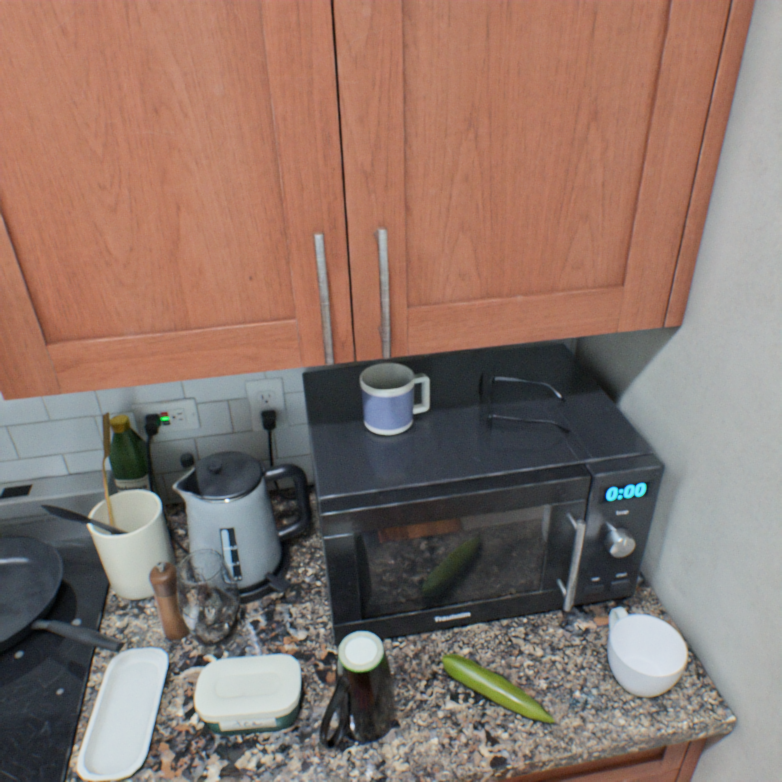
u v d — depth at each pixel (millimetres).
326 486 948
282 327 857
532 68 756
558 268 893
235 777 896
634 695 982
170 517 1325
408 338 899
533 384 1162
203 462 1103
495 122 779
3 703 996
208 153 741
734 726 960
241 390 1257
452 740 932
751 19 765
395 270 844
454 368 1214
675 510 1049
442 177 802
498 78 755
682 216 878
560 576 1057
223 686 940
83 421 1231
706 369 926
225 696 927
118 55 677
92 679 1026
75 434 1242
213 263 806
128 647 1073
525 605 1079
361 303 859
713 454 933
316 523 1301
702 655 1021
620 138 816
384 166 775
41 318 803
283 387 1266
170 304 823
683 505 1024
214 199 767
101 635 1003
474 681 972
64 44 664
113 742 938
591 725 945
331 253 818
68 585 1184
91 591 1172
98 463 1284
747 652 910
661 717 952
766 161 768
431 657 1044
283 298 845
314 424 1076
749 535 877
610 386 1218
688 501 1009
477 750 919
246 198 773
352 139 753
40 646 1078
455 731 942
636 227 874
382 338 845
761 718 897
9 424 1208
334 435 1050
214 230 786
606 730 938
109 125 709
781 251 761
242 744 934
